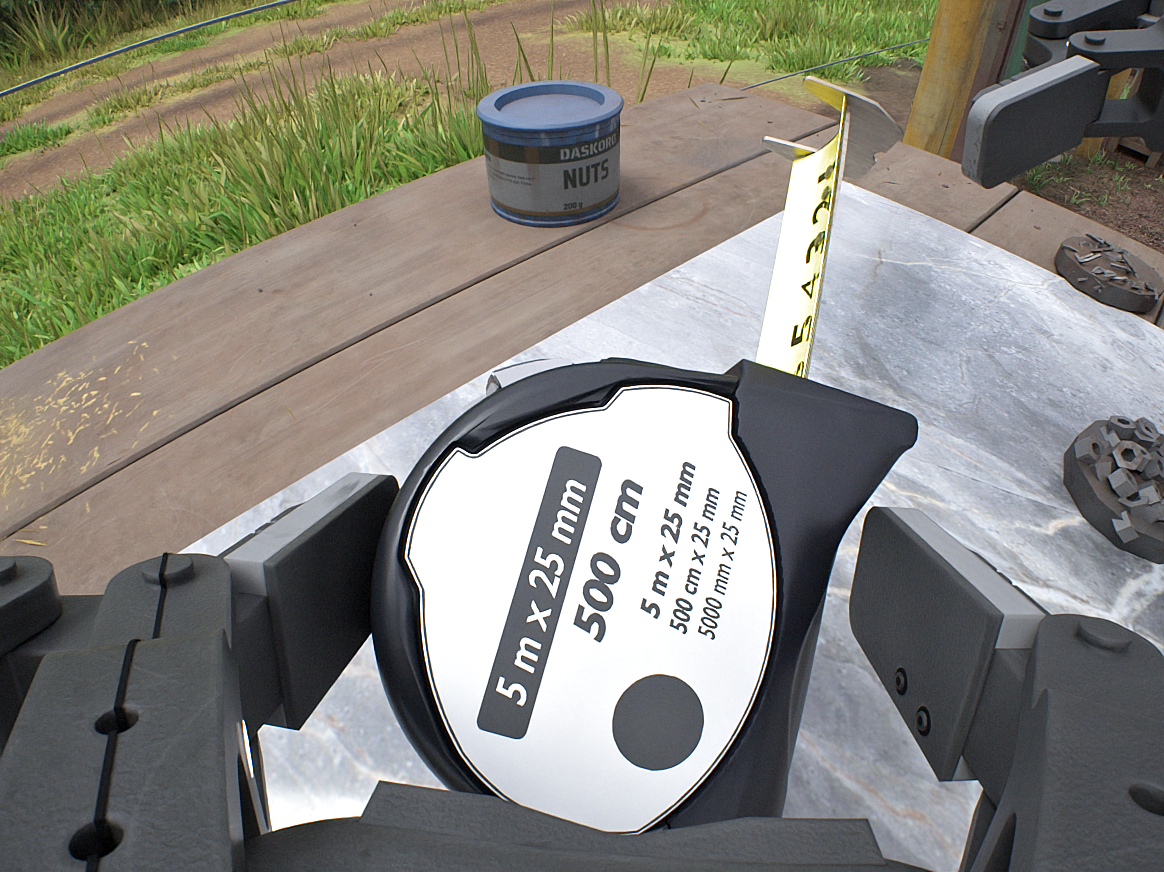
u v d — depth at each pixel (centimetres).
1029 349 28.5
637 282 33.2
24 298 190.9
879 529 8.9
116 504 23.7
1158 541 19.2
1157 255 35.8
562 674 7.6
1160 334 29.4
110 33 594.0
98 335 32.2
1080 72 11.7
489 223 38.4
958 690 6.2
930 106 99.4
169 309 33.5
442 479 7.9
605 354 28.8
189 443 26.0
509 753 7.3
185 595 5.4
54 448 26.0
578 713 7.5
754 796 7.7
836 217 37.6
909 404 26.0
